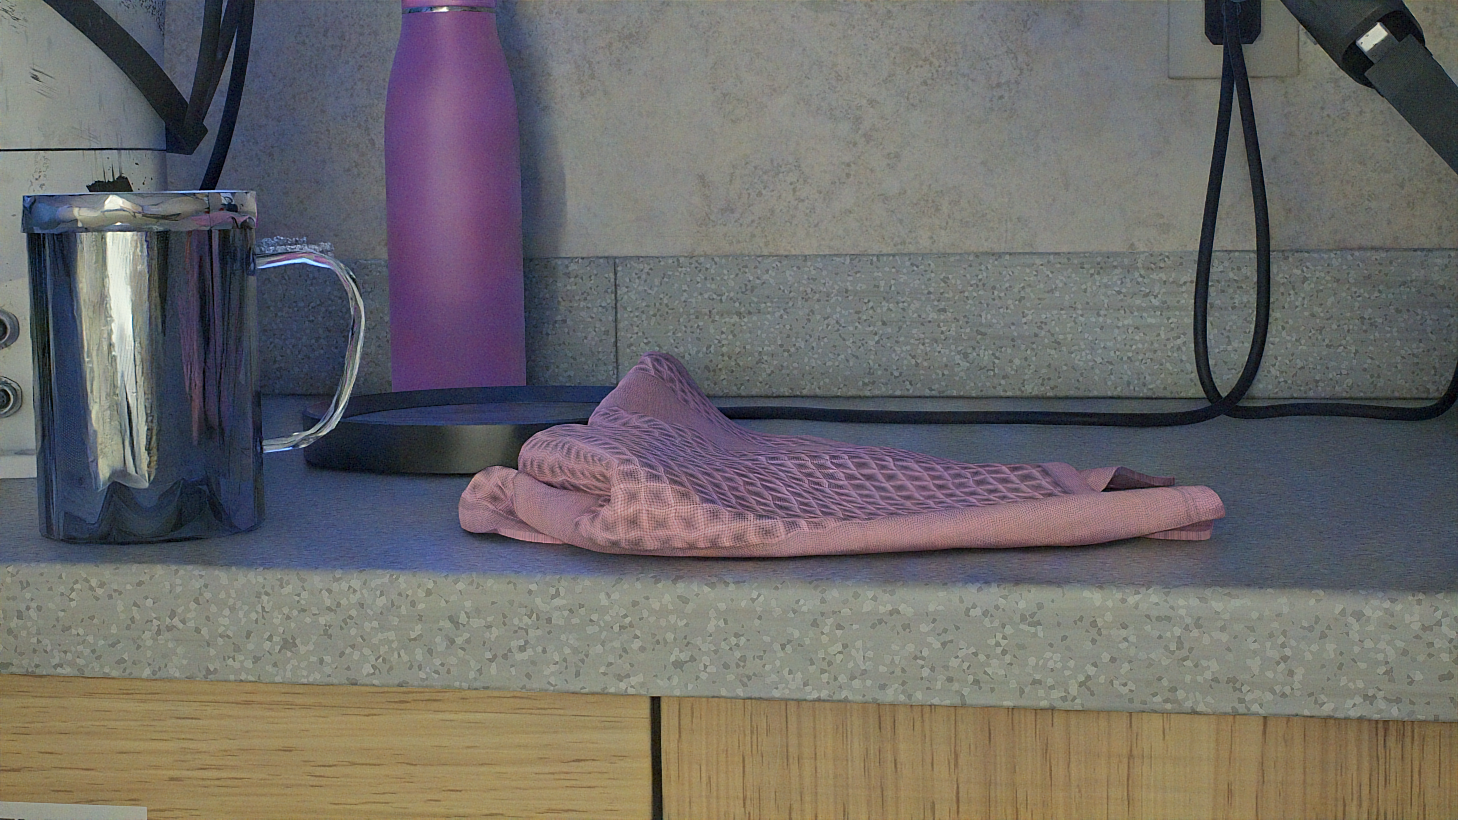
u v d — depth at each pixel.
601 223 1.358
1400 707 0.676
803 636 0.714
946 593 0.702
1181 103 1.277
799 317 1.309
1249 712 0.686
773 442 1.059
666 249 1.351
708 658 0.721
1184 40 1.268
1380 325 1.239
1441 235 1.253
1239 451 1.022
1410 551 0.745
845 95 1.318
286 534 0.825
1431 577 0.696
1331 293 1.243
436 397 1.139
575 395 1.144
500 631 0.736
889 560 0.745
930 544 0.752
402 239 1.243
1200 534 0.774
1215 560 0.734
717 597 0.719
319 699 0.776
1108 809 0.720
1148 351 1.268
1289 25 1.255
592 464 0.775
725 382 1.323
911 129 1.312
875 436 1.108
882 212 1.320
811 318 1.308
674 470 0.770
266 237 1.406
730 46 1.330
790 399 1.304
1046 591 0.696
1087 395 1.278
